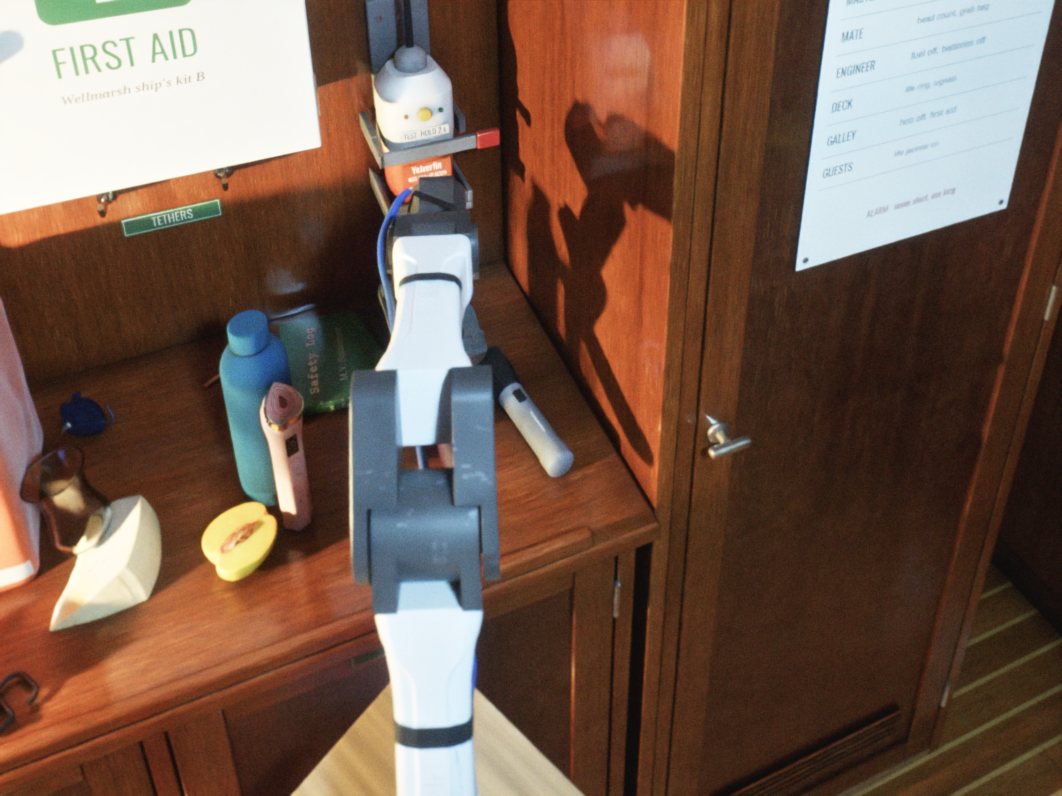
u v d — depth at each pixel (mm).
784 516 1023
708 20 720
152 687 780
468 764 528
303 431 1030
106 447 1020
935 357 1014
